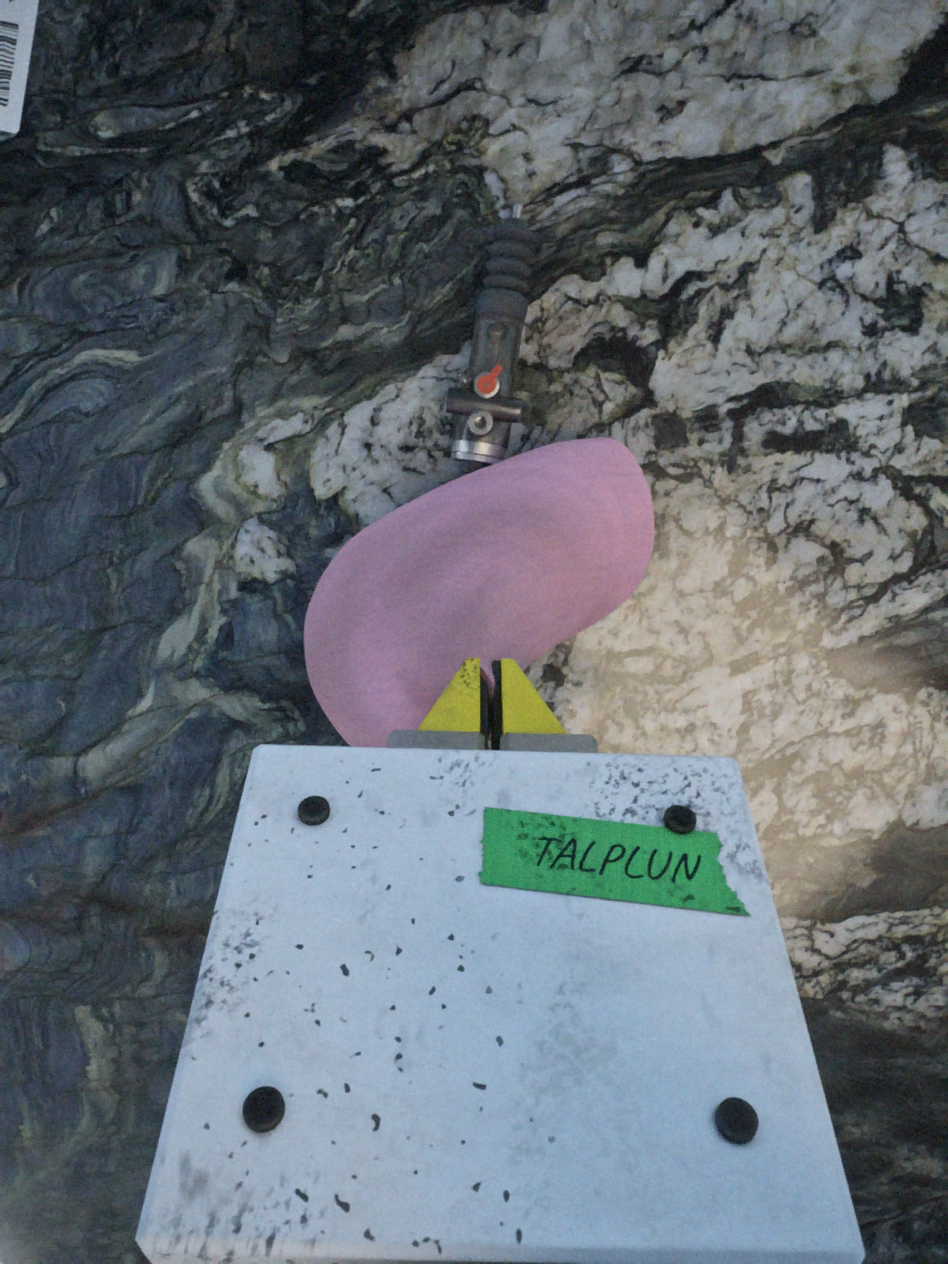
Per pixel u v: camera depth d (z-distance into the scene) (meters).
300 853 0.164
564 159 0.390
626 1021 0.143
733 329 0.396
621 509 0.352
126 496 0.417
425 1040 0.140
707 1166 0.128
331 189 0.396
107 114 0.396
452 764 0.180
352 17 0.387
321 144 0.394
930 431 0.397
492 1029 0.142
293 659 0.423
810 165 0.386
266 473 0.413
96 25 0.392
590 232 0.394
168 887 0.439
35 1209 0.464
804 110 0.384
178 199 0.400
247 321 0.405
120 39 0.392
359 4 0.386
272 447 0.411
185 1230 0.121
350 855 0.164
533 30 0.385
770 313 0.394
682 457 0.404
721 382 0.399
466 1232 0.121
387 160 0.394
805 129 0.385
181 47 0.392
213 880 0.438
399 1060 0.138
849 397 0.397
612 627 0.414
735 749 0.419
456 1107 0.133
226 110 0.394
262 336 0.405
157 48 0.392
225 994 0.145
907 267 0.390
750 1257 0.120
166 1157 0.127
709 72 0.384
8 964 0.448
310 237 0.399
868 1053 0.434
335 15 0.387
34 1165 0.461
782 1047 0.141
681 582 0.410
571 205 0.393
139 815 0.435
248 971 0.148
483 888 0.160
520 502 0.319
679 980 0.148
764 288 0.393
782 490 0.403
